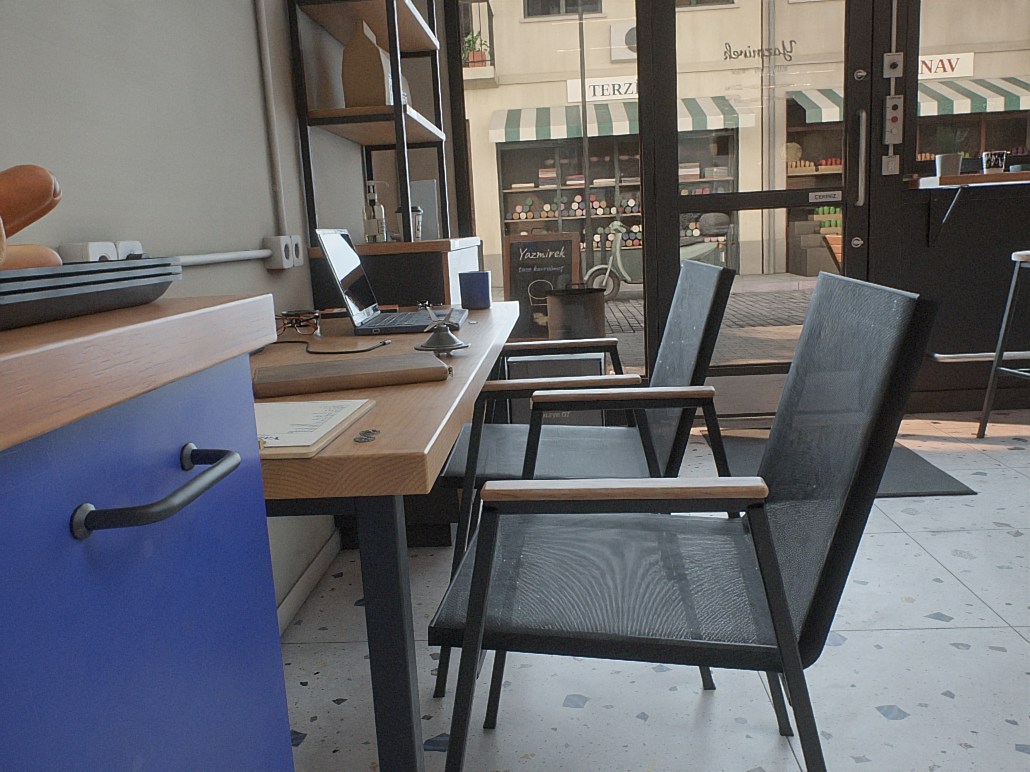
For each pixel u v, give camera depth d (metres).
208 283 1.738
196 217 1.695
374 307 1.949
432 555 2.514
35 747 0.402
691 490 0.922
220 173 1.823
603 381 1.600
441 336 1.343
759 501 0.925
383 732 0.860
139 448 0.510
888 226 3.782
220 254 1.758
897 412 0.935
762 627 1.076
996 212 3.762
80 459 0.449
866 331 1.065
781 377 3.937
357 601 2.224
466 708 1.016
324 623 2.107
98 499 0.464
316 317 1.750
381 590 0.832
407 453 0.770
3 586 0.385
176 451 0.558
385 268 2.418
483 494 0.953
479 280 2.133
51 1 1.237
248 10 2.032
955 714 1.588
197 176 1.707
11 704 0.387
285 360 1.413
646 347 3.959
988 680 1.695
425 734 1.616
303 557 2.266
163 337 0.494
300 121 2.358
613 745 1.550
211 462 0.564
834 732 1.553
